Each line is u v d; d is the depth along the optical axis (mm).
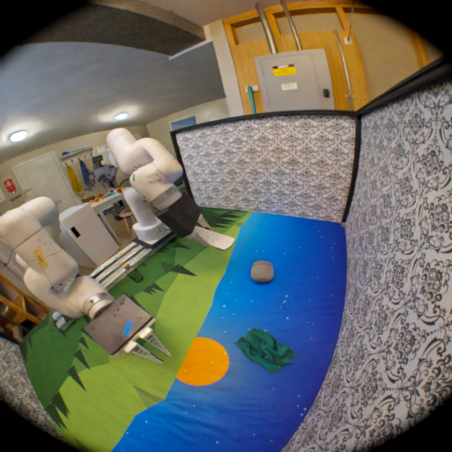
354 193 535
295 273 482
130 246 701
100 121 2138
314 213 720
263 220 793
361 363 128
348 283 384
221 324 369
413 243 138
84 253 1453
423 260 110
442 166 78
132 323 249
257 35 429
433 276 85
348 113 367
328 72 400
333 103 511
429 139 88
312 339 287
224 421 137
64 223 1208
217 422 135
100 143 3017
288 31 344
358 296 278
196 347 314
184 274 549
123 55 557
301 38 335
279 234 675
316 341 280
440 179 86
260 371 243
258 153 661
